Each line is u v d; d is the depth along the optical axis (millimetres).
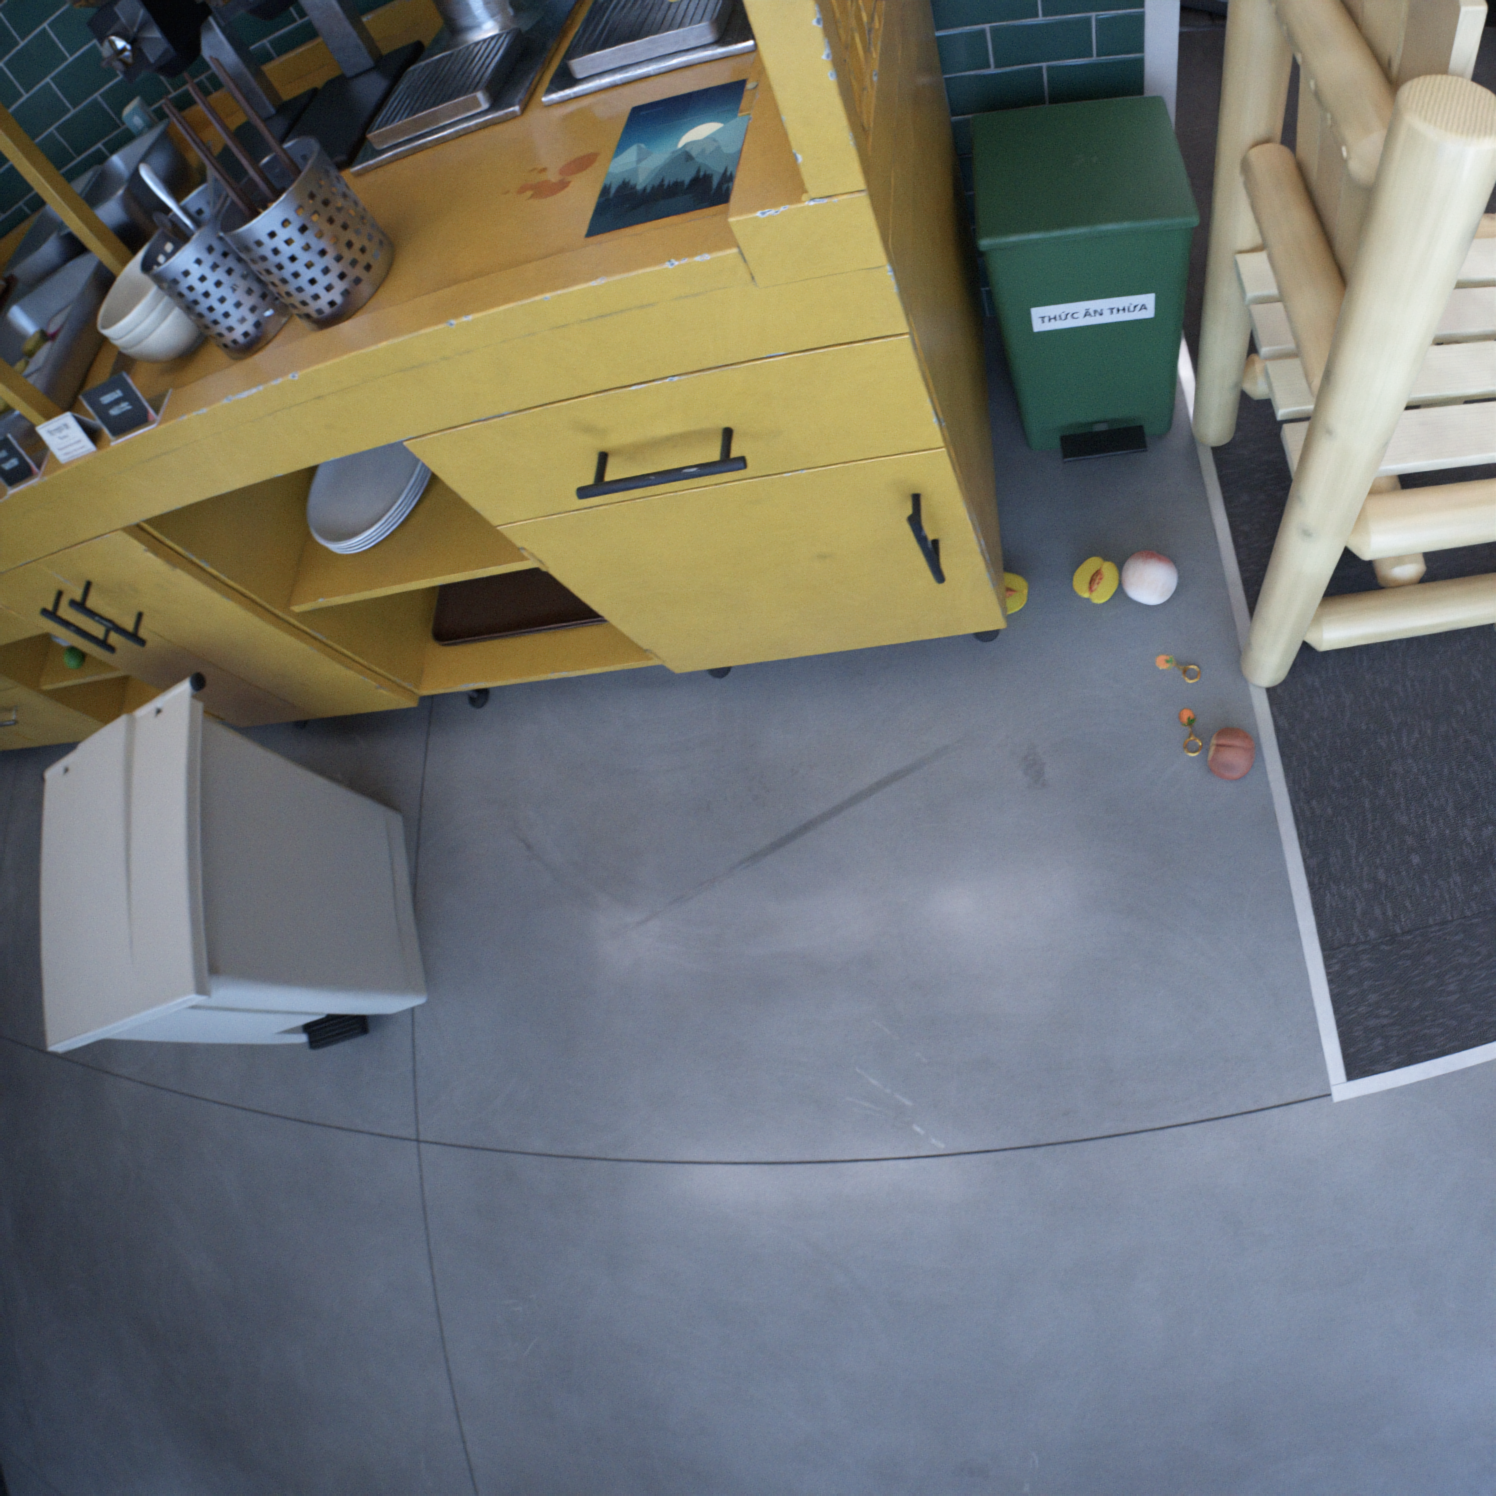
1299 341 829
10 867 970
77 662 839
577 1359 818
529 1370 794
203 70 707
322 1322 746
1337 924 1173
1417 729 1302
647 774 1237
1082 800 1247
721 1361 851
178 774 689
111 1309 596
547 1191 935
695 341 613
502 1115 978
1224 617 1379
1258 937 1165
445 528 896
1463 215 510
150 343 480
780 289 589
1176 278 1171
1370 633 1199
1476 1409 847
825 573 972
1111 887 1193
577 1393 791
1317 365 801
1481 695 1327
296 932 812
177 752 701
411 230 592
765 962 1123
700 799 1224
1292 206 879
